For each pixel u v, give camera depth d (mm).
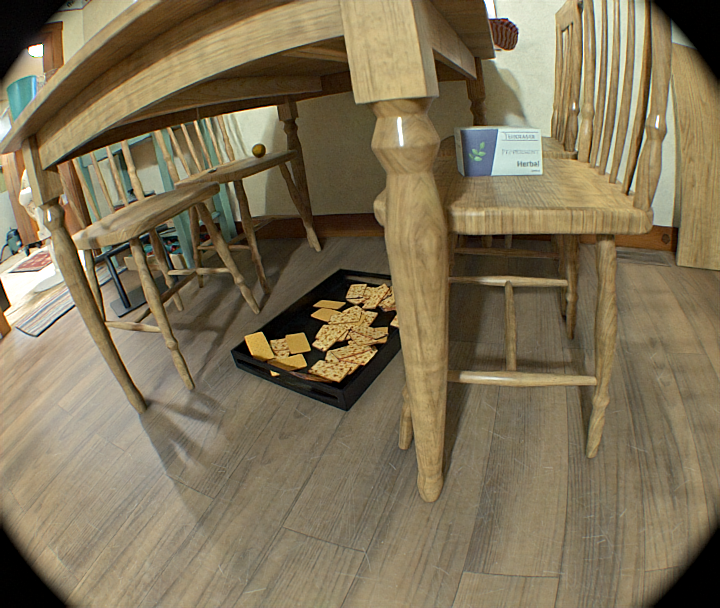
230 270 1109
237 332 1129
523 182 493
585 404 668
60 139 453
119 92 367
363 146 1485
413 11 222
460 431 686
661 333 788
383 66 255
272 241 1843
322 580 454
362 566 471
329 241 1708
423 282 349
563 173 535
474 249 981
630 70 356
